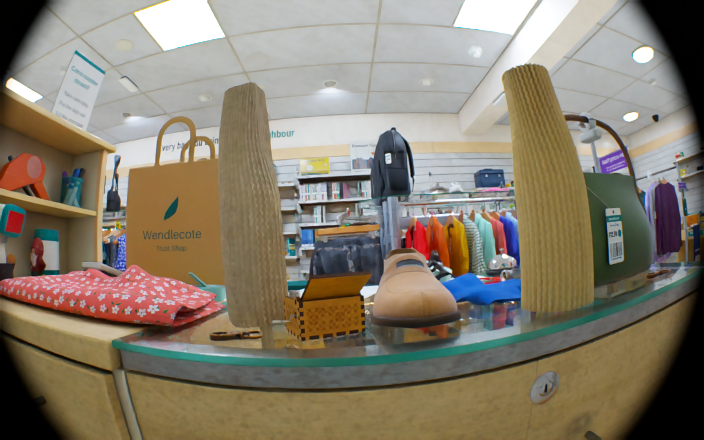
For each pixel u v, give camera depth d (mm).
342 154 3917
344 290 291
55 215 707
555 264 272
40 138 613
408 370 227
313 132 3989
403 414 222
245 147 368
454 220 1702
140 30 1869
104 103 2814
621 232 323
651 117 3072
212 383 226
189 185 677
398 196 2005
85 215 751
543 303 276
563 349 234
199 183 678
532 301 290
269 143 400
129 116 3257
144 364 227
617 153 2516
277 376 227
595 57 2086
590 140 407
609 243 318
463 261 1541
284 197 3864
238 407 223
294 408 223
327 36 2389
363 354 252
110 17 1594
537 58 2092
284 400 224
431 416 221
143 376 226
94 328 252
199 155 3966
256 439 219
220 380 226
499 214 1871
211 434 219
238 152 363
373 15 2132
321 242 1846
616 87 2525
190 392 224
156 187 674
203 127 4002
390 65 2886
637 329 225
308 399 225
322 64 2818
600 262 323
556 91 2901
